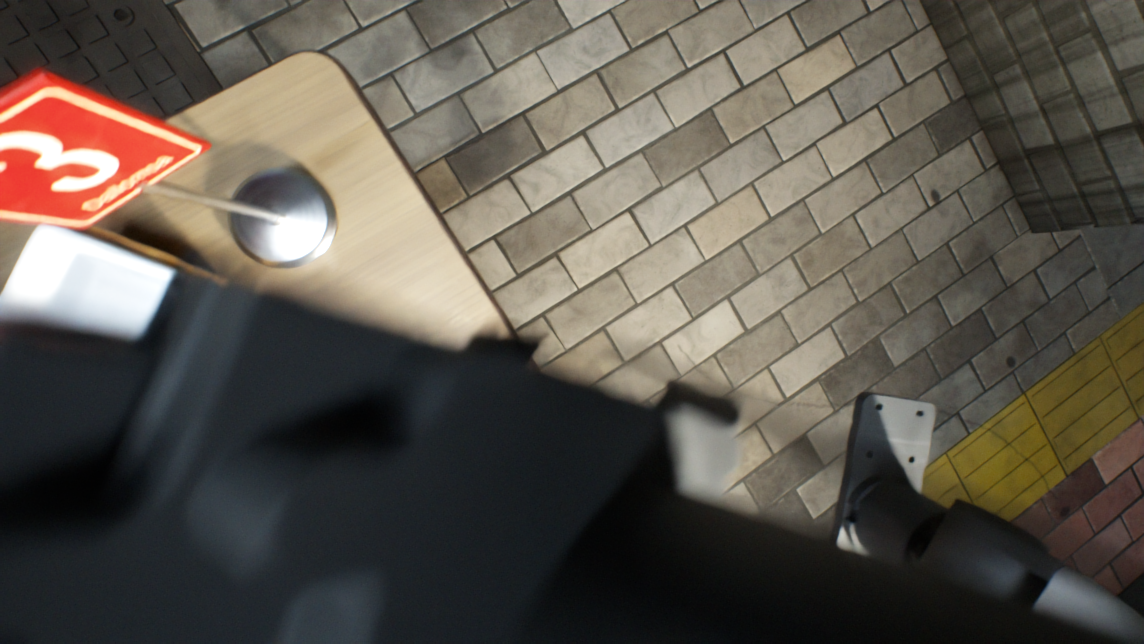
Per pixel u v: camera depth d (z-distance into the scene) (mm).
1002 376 1309
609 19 1105
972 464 1305
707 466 71
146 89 958
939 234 1264
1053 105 1097
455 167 1059
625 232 1127
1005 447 1317
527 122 1084
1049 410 1341
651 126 1129
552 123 1091
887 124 1232
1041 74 1086
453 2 1048
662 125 1133
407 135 1041
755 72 1167
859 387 1239
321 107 324
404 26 1033
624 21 1109
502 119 1072
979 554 272
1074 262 1338
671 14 1128
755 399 1194
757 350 1189
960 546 281
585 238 1111
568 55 1092
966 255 1279
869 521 365
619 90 1113
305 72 322
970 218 1281
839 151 1209
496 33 1065
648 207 1133
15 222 298
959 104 1262
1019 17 1062
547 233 1096
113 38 948
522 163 1085
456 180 1061
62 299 277
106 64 944
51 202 178
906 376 1260
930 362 1274
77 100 149
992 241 1291
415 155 1044
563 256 1103
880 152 1229
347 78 327
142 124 174
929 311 1267
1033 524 1342
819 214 1205
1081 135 1082
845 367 1231
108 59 944
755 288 1185
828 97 1201
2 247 297
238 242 314
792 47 1181
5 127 142
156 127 179
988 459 1311
